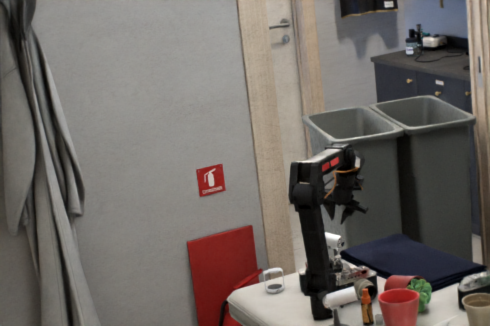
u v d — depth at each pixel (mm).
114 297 3773
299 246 5617
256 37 3793
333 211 3377
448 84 5335
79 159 3624
